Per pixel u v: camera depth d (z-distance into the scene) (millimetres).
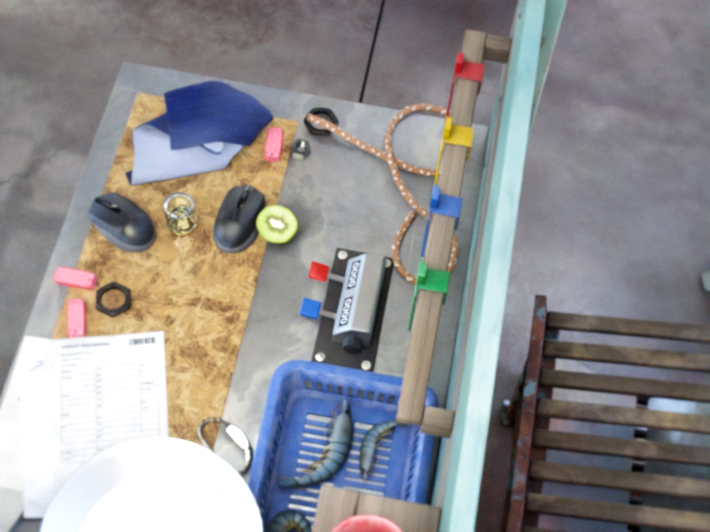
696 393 2044
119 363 1613
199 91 1817
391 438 1580
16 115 2830
